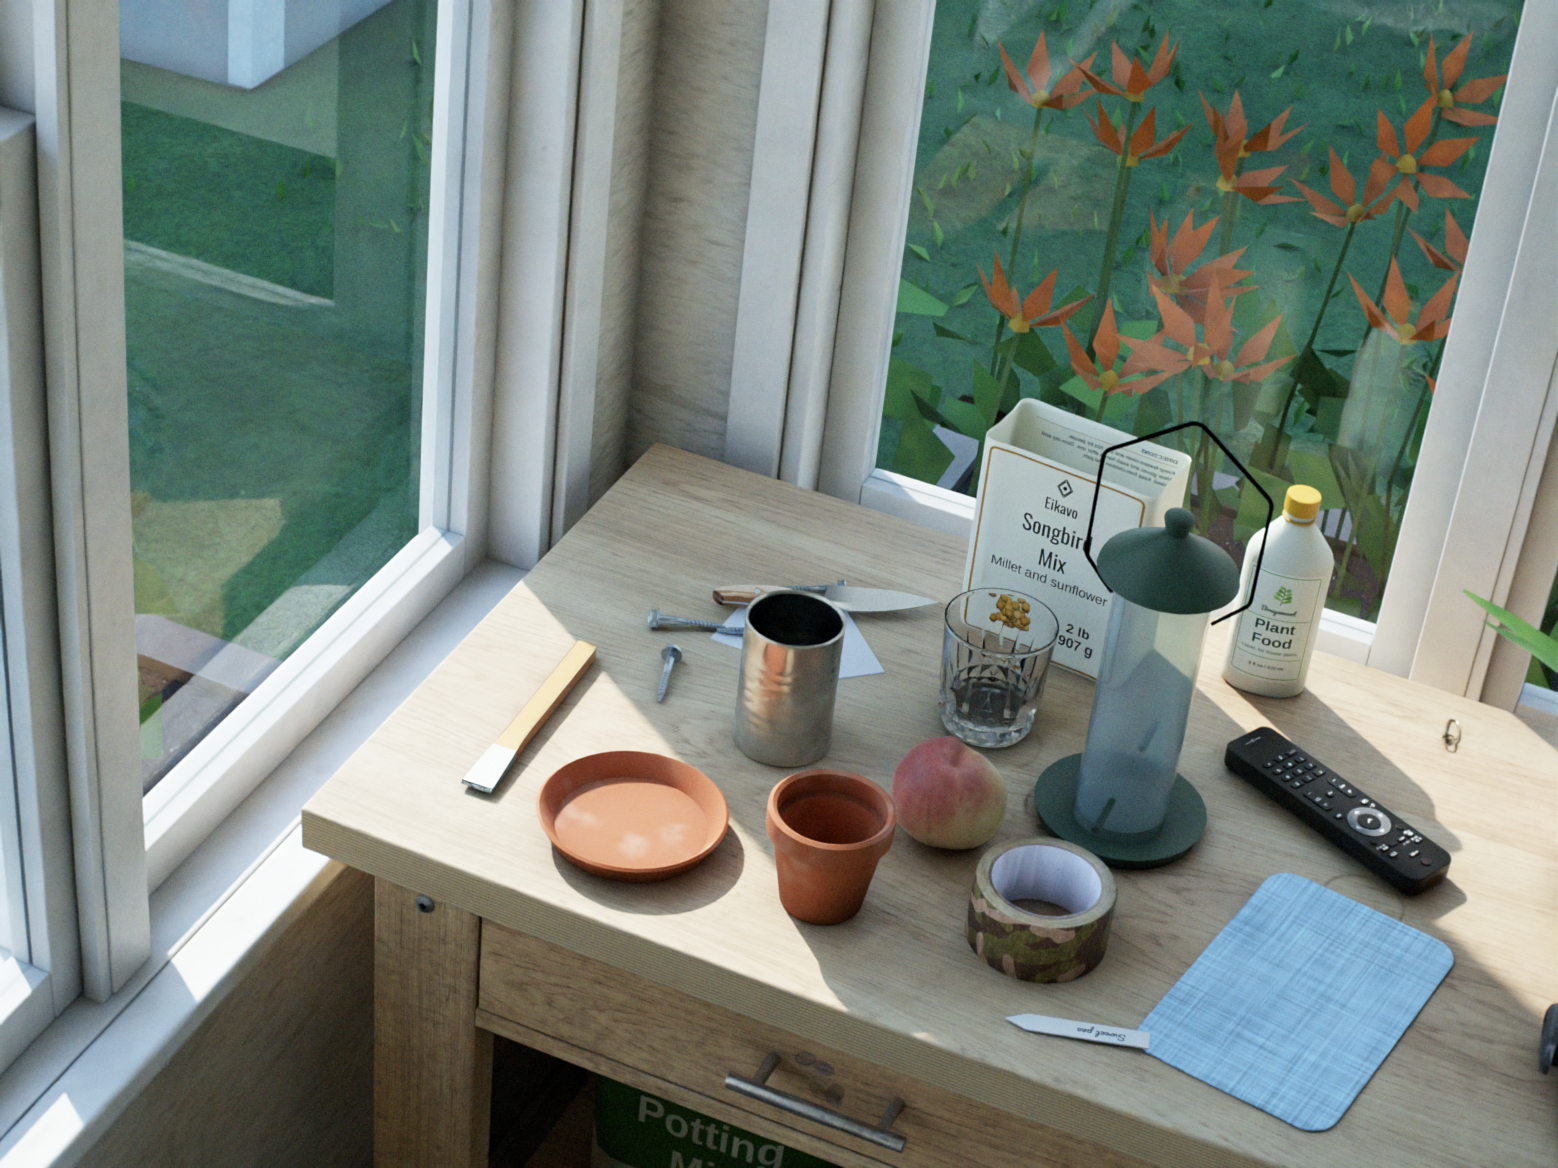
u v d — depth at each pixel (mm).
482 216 2274
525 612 2277
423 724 2143
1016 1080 1890
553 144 2258
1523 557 2310
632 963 1984
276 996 2230
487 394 2393
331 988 2330
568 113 2245
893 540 2414
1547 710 2373
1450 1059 1933
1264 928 2031
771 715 2116
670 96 2392
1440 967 2011
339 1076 2402
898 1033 1913
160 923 2062
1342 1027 1949
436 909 2098
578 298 2351
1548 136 2102
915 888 2038
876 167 2403
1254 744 2185
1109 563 1991
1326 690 2290
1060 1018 1936
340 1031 2375
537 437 2411
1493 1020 1971
